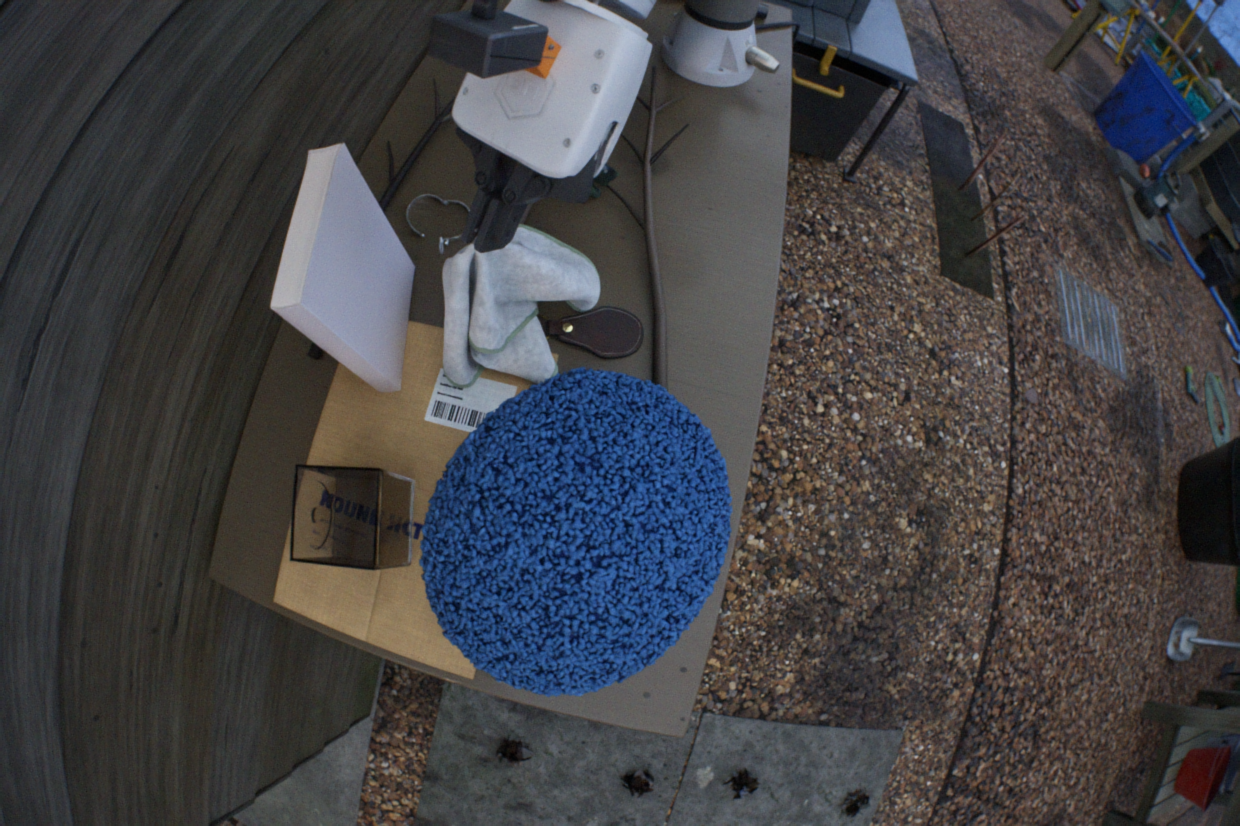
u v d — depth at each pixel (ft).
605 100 0.790
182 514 1.298
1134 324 4.258
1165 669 3.231
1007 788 3.134
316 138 1.461
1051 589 3.578
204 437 1.362
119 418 0.975
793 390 3.978
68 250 0.679
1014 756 3.230
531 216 1.632
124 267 0.866
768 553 3.711
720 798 3.284
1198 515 3.233
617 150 1.697
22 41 0.300
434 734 3.385
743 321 1.560
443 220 1.630
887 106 4.758
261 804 3.160
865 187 4.447
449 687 3.471
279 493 1.434
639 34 0.760
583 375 1.060
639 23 1.878
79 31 0.431
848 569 3.681
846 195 4.412
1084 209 4.631
